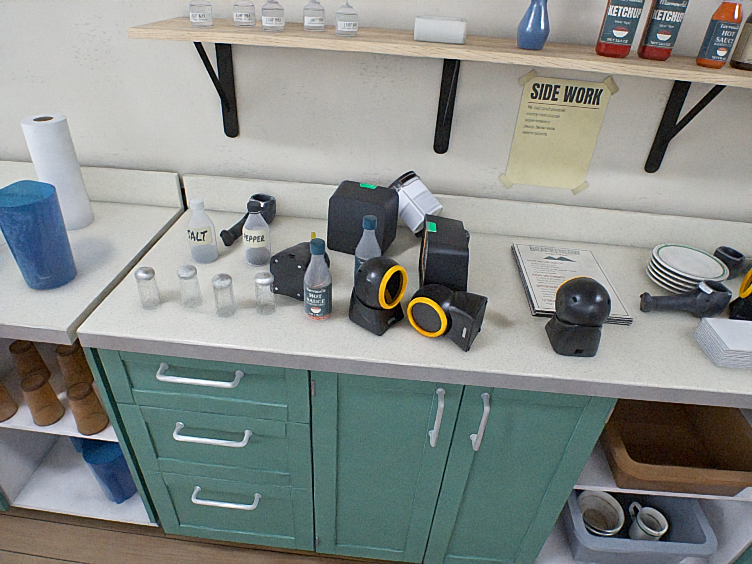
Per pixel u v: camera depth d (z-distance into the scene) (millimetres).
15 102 1286
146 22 1153
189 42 1173
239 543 1470
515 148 1258
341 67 1182
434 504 1183
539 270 1167
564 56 914
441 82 1177
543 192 1321
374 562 1449
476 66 1157
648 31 957
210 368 976
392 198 1169
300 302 1036
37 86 1258
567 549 1392
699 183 1271
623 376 899
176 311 985
